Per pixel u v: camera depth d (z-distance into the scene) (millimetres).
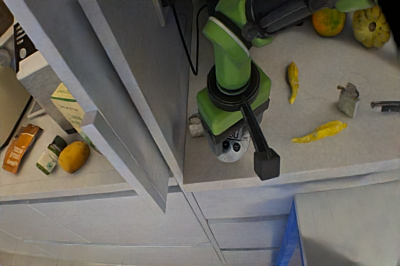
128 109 296
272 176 239
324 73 415
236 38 196
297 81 415
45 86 472
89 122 225
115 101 266
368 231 306
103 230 757
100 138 238
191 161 429
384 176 361
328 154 339
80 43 212
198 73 551
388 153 299
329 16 417
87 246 981
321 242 327
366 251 294
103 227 730
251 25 171
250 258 858
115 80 270
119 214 620
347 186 399
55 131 666
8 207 706
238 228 613
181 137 440
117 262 1195
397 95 333
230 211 531
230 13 184
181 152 430
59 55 185
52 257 1388
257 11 165
